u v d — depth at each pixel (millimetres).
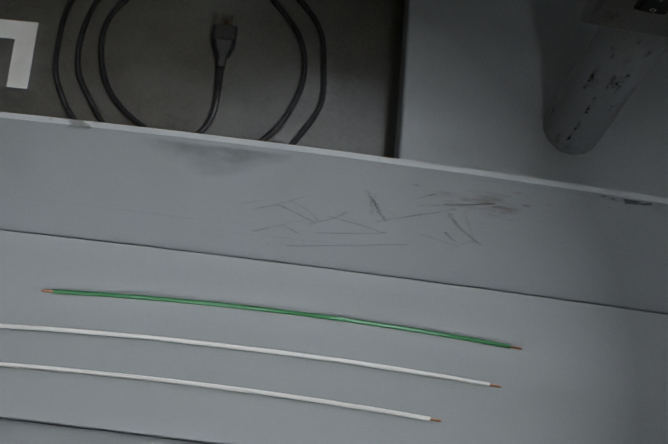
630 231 706
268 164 699
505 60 1634
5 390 739
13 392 739
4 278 753
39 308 749
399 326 747
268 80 1700
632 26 1137
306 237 740
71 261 756
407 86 1624
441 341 748
